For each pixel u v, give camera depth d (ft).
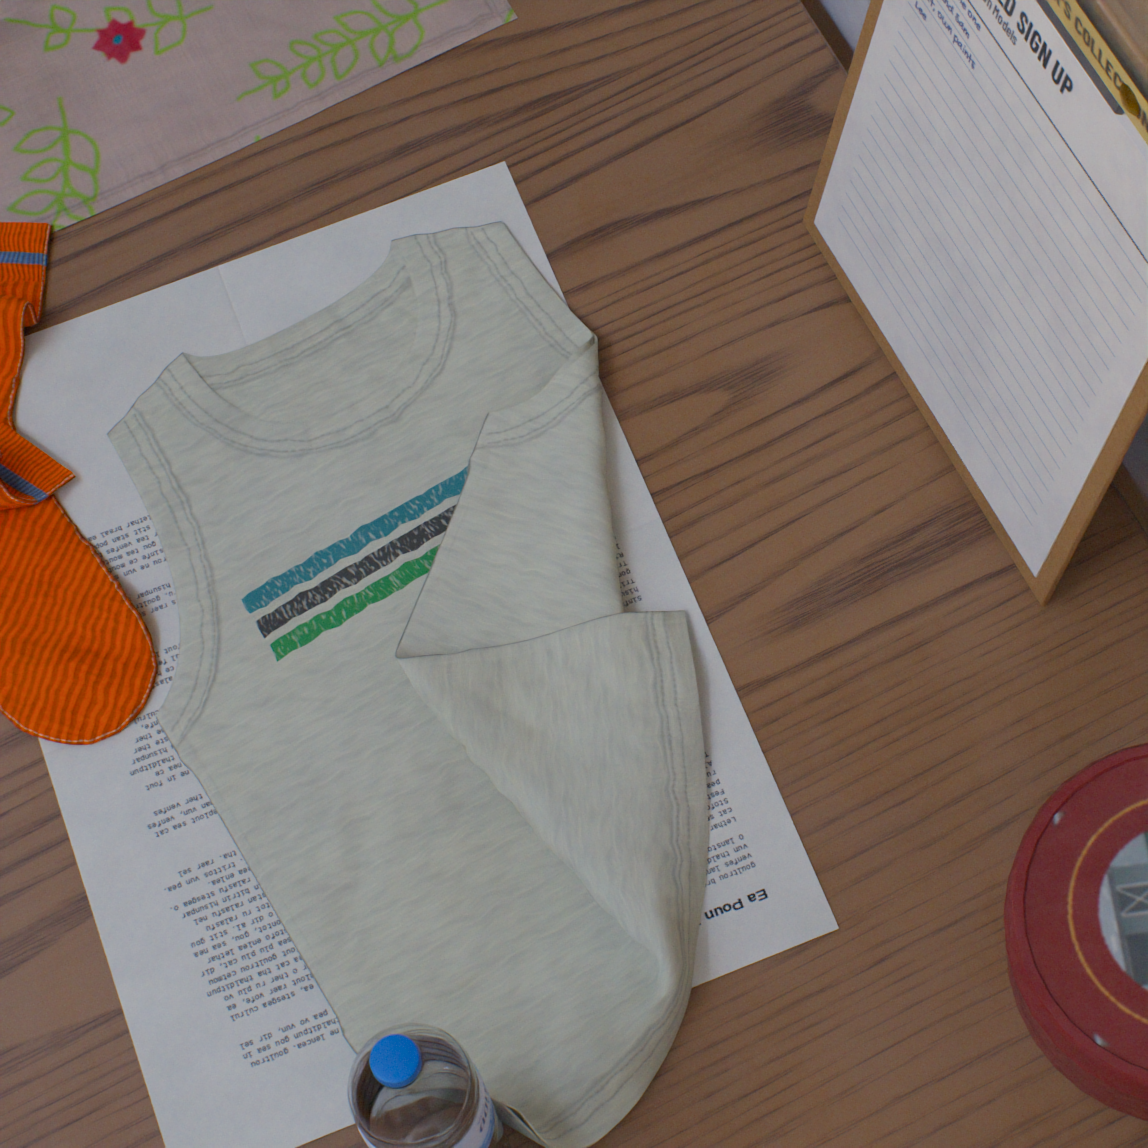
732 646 4.222
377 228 4.574
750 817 4.100
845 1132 3.897
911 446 4.349
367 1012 3.994
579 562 4.248
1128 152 3.600
